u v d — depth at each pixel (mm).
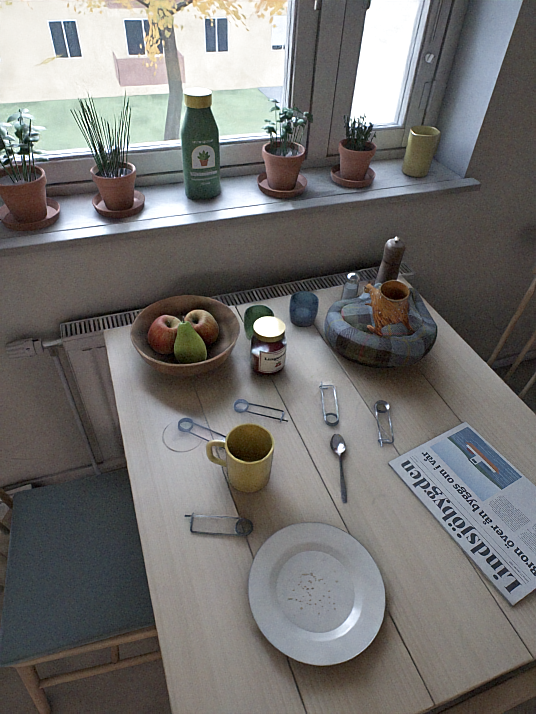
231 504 810
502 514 810
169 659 643
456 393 1015
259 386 1007
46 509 1099
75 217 1122
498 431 945
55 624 929
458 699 1245
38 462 1554
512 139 1342
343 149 1253
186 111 1083
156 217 1138
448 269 1612
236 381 1014
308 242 1337
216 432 911
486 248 1607
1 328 1189
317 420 947
